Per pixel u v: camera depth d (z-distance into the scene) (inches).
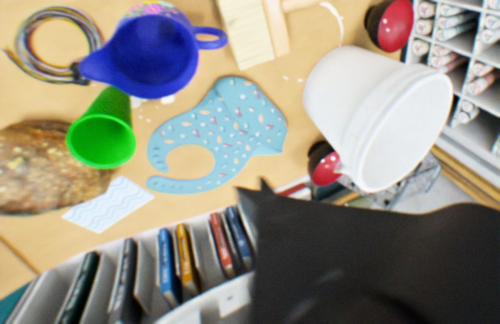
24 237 13.34
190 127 15.93
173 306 42.80
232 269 46.43
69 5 10.96
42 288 41.58
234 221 53.52
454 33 57.62
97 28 11.84
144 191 16.05
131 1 12.26
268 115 17.20
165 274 42.52
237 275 51.47
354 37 19.50
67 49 11.50
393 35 19.38
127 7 12.26
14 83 10.68
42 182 9.73
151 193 16.40
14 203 9.92
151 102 14.38
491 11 43.91
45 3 10.40
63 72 11.49
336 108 14.87
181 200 17.74
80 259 46.13
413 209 63.86
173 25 13.42
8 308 39.12
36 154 9.91
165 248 47.77
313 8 17.02
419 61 71.98
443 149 73.06
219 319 42.84
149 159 15.41
